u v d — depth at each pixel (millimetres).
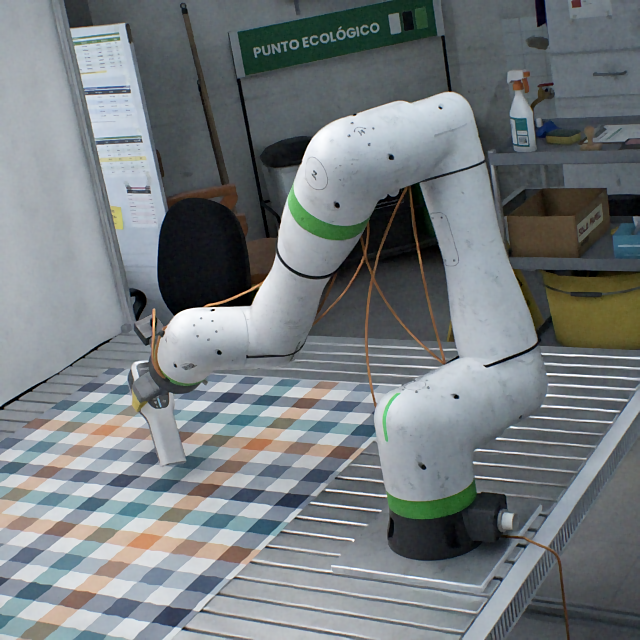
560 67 5284
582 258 4133
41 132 2976
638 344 4316
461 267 2011
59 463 2560
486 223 1998
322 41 5745
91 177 3120
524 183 6051
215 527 2214
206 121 5620
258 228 5953
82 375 3001
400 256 6156
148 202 4206
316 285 2062
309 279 2041
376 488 2254
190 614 1972
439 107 1957
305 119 5870
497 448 2320
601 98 5249
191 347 2134
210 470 2423
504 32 5822
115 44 4036
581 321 4340
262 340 2170
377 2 5765
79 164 3077
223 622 1938
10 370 2921
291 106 5835
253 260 4908
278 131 5851
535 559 1967
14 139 2898
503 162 4141
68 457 2580
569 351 2671
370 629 1860
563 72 5286
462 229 1993
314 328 5441
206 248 3930
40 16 2951
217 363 2167
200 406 2712
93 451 2587
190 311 2161
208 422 2628
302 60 5744
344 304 5657
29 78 2937
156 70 5624
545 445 2301
